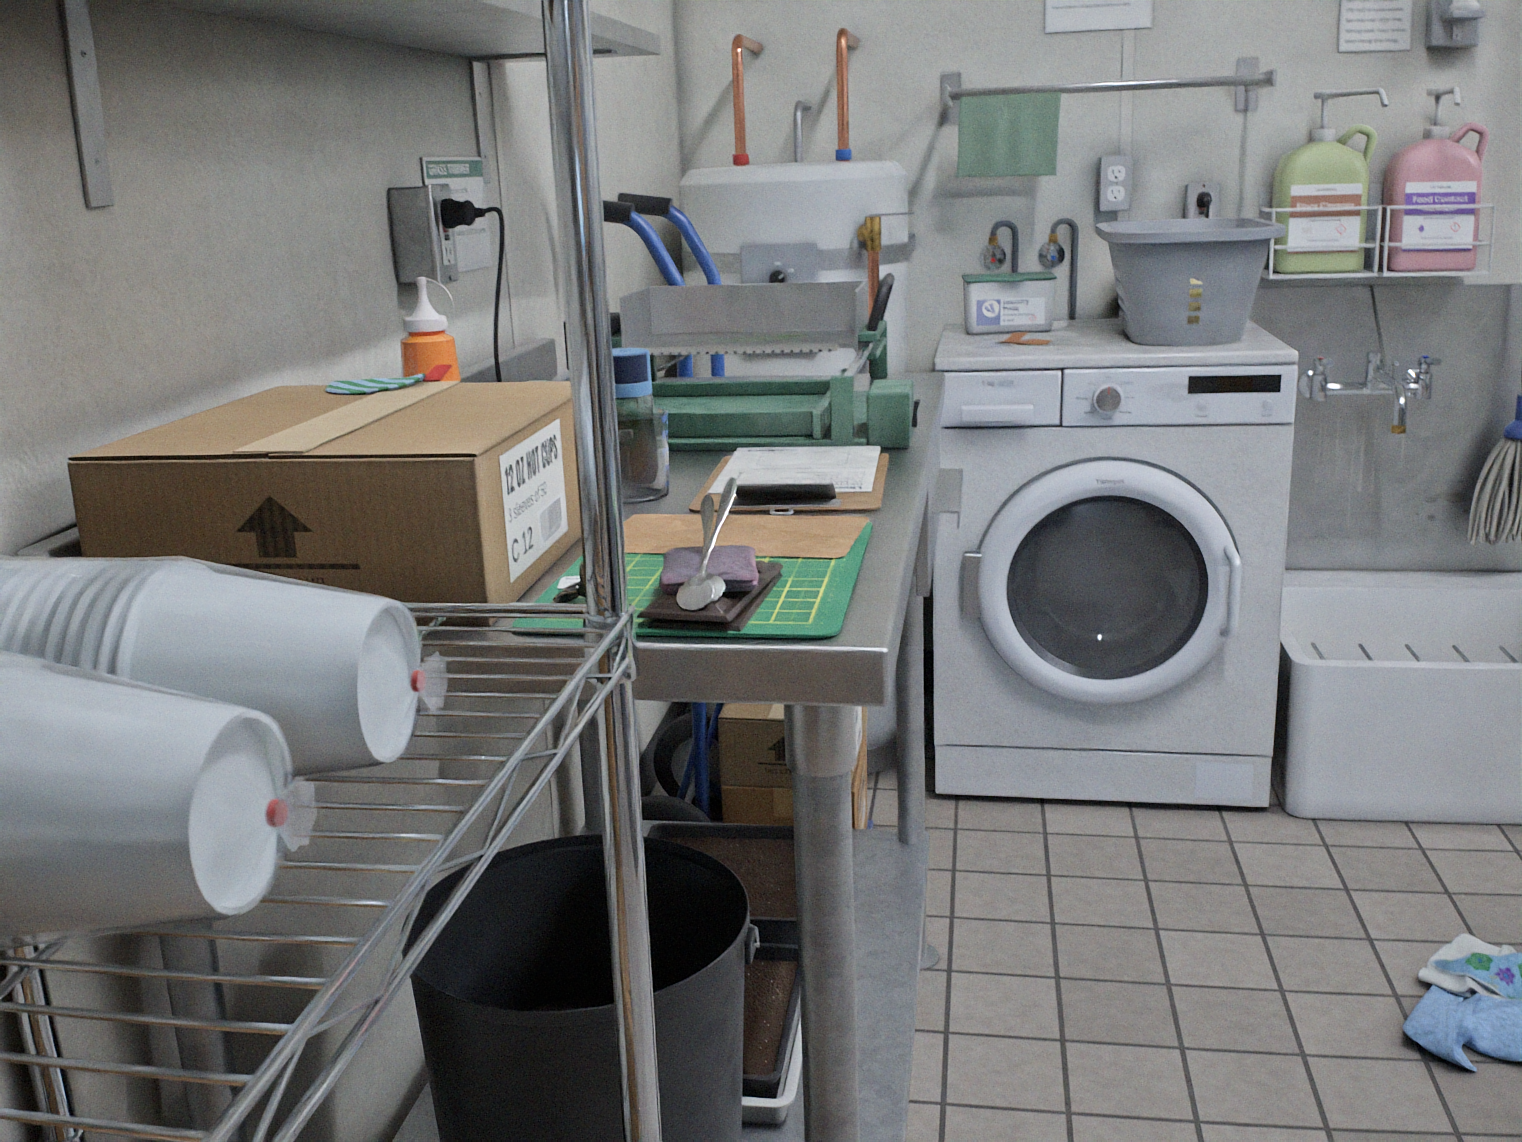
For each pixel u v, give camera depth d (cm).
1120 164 287.9
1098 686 257.3
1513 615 290.3
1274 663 255.3
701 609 92.3
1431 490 299.9
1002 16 288.7
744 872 200.7
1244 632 254.7
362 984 153.4
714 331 197.8
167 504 96.6
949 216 301.1
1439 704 251.0
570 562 110.9
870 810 271.2
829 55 296.4
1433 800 256.1
